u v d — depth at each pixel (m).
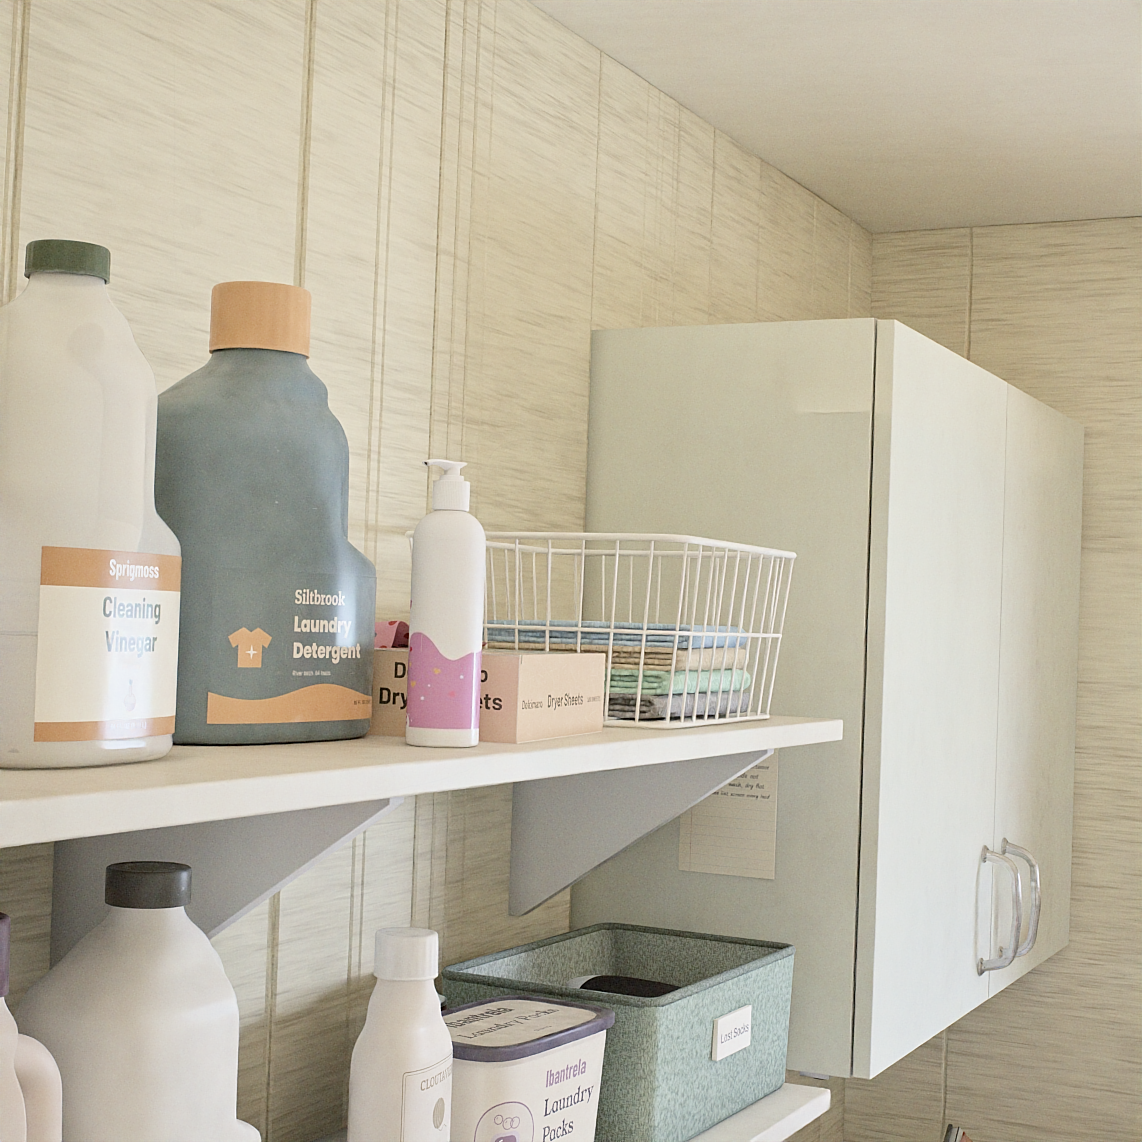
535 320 1.755
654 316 2.000
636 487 1.837
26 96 1.144
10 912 1.147
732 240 2.197
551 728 1.251
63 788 0.794
